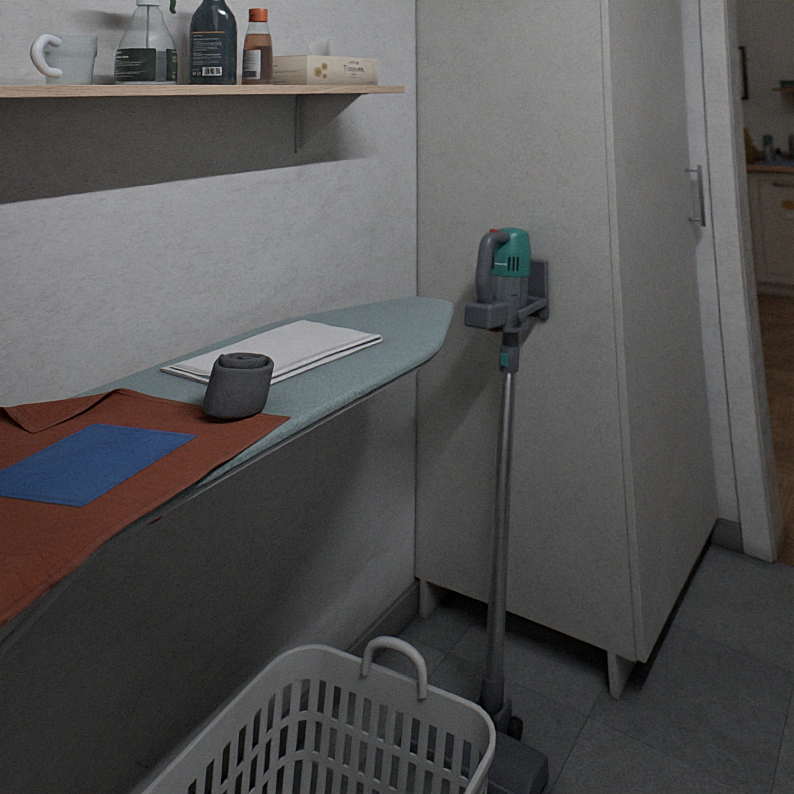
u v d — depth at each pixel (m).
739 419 2.114
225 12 1.362
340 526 1.701
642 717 1.623
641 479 1.712
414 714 1.387
